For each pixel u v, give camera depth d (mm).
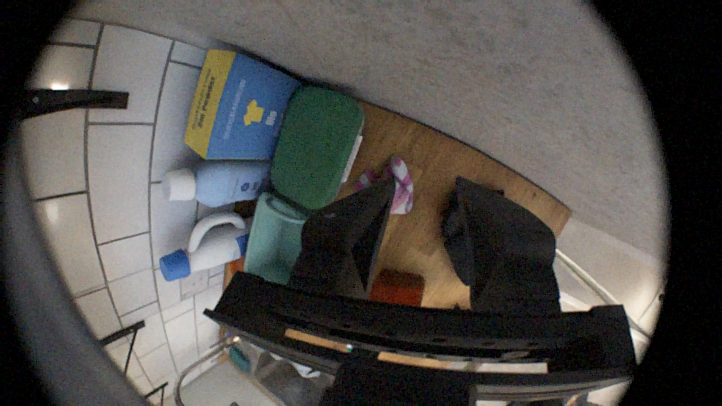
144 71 201
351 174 406
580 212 206
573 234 785
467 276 306
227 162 337
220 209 477
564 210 238
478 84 104
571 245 797
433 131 322
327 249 82
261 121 321
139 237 319
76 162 174
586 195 138
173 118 281
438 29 72
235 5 103
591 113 52
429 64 113
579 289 784
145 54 188
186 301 503
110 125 199
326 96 299
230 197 374
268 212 432
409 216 370
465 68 94
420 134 333
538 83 64
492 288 65
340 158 308
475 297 87
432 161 334
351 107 285
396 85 193
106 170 221
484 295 74
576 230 773
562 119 74
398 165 332
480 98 122
